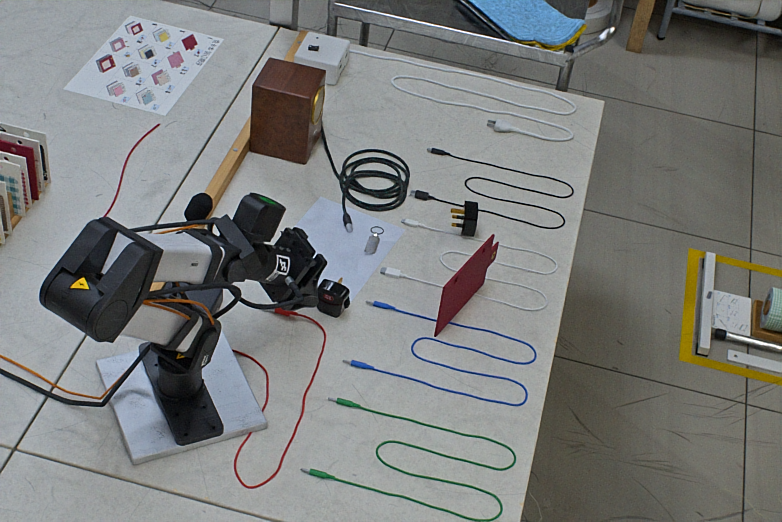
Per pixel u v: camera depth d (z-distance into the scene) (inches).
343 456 68.04
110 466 65.82
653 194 138.84
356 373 72.83
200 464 66.56
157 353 67.41
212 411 68.14
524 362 74.83
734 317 124.65
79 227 79.88
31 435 66.80
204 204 68.37
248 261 65.51
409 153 89.80
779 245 134.36
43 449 66.19
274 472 66.70
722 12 172.51
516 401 72.53
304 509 65.08
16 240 78.30
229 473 66.32
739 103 155.14
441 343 75.48
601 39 96.01
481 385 73.20
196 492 65.15
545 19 101.23
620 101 152.60
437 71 98.48
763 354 121.08
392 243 82.02
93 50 95.43
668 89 155.85
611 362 117.95
